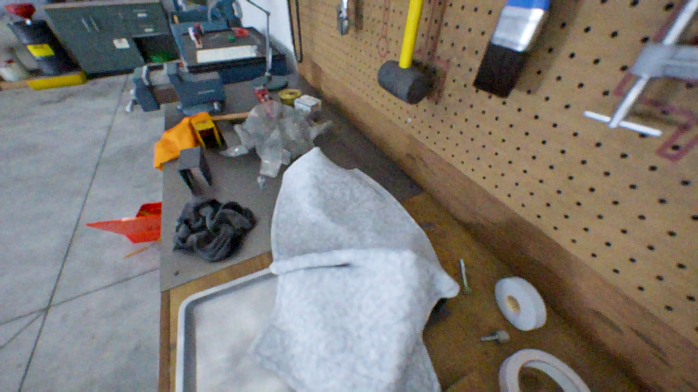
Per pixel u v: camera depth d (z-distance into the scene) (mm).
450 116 473
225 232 519
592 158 302
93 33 3438
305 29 966
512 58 302
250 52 1341
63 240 1636
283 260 446
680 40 200
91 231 1688
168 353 386
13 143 2480
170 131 805
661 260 276
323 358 344
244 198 631
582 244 340
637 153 267
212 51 1356
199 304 432
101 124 2754
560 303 415
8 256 1550
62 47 3558
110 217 1778
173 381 361
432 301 389
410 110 568
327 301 379
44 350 1181
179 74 885
